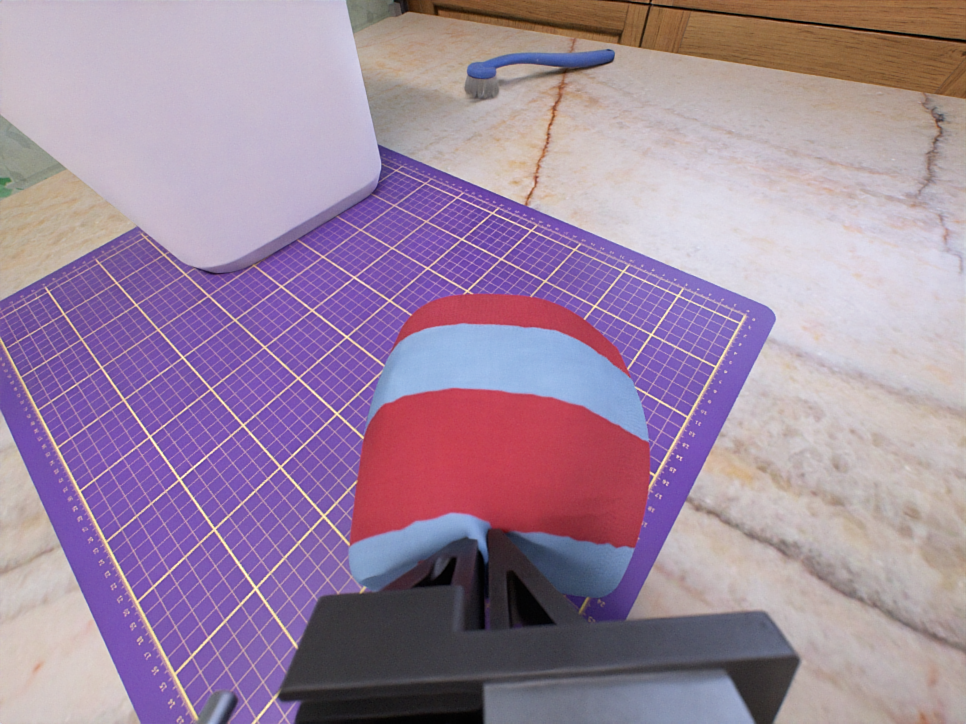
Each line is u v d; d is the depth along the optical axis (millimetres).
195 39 225
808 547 194
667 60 532
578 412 133
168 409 268
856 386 241
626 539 155
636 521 157
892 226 318
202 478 238
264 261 351
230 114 260
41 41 187
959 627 173
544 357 143
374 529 117
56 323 326
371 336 291
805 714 161
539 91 508
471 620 77
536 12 711
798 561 191
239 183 292
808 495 208
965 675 164
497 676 57
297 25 257
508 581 103
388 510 117
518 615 109
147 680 183
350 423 251
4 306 343
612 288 300
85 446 257
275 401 265
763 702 61
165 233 289
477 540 108
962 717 157
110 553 217
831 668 168
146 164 245
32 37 184
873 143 385
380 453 133
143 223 281
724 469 219
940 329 259
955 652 168
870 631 174
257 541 214
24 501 240
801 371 250
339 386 268
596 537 143
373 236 359
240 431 254
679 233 333
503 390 132
